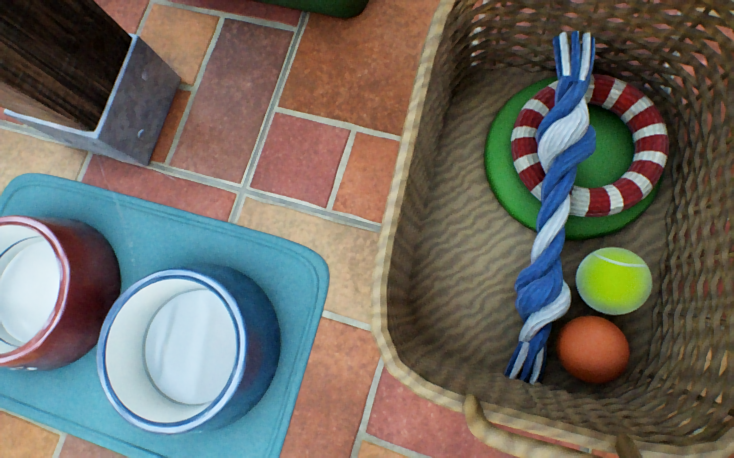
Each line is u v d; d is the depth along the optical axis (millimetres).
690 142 452
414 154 380
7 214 576
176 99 577
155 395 484
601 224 457
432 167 490
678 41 427
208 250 532
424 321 481
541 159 416
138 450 498
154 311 507
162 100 558
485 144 507
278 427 483
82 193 566
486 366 464
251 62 572
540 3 427
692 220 429
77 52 433
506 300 473
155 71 533
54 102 425
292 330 501
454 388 346
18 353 467
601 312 459
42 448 517
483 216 492
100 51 458
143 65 513
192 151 560
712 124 427
